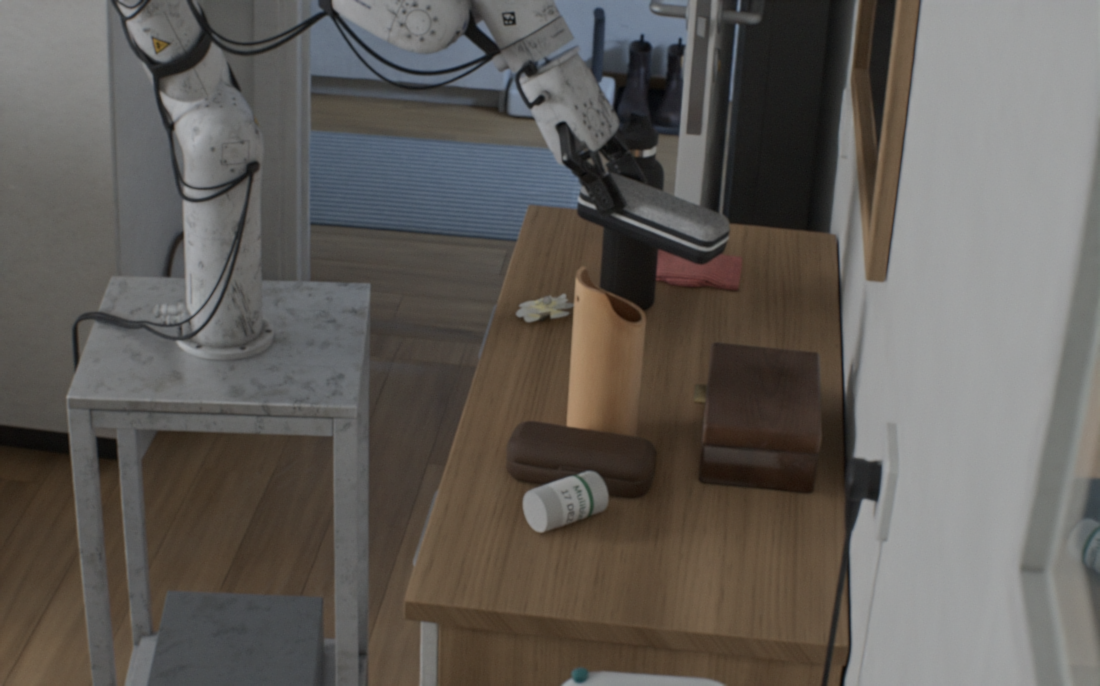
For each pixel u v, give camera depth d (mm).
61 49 3239
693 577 2001
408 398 3943
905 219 1807
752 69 3707
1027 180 1090
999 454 1102
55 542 3408
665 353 2438
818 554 2049
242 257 2353
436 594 1953
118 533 3447
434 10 1989
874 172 2077
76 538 3424
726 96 3551
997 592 1053
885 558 1683
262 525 3500
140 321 2447
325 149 5083
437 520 2074
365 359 2620
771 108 3749
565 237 2731
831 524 2102
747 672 1944
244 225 2280
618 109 5379
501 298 2552
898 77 1847
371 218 4706
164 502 3549
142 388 2316
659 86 5557
